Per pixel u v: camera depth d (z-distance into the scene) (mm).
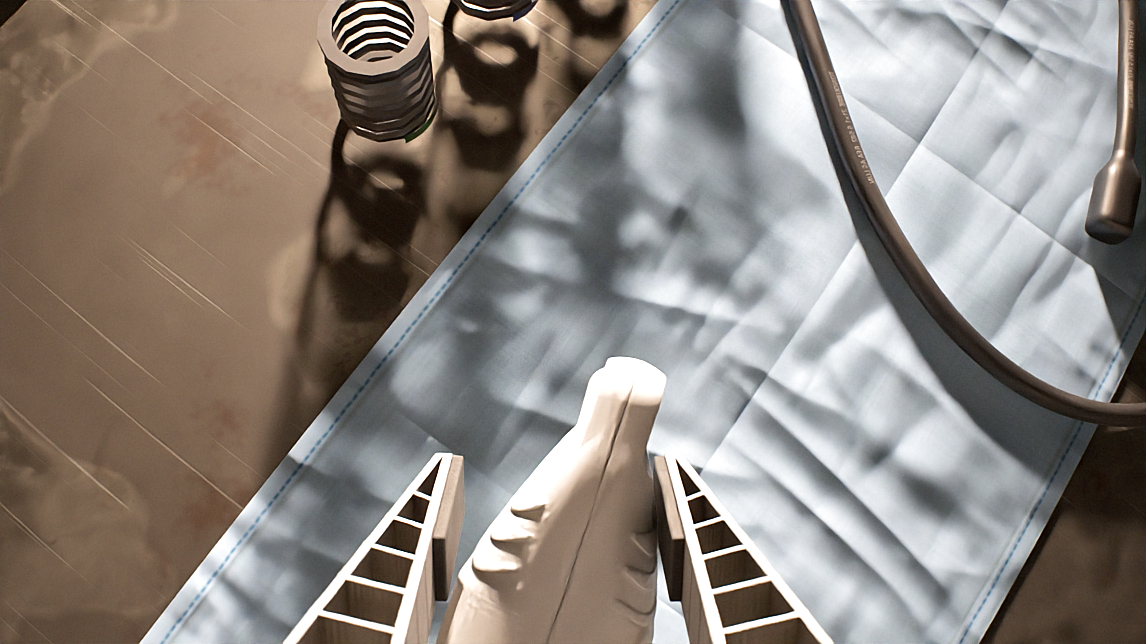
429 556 149
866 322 305
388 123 296
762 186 315
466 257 301
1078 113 332
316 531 277
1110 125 331
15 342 286
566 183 310
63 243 295
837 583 283
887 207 308
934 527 289
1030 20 341
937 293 301
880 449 294
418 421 287
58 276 292
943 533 289
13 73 309
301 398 288
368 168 308
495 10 317
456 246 302
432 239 304
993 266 313
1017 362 305
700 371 297
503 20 326
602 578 157
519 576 158
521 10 320
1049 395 295
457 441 286
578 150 313
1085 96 334
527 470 286
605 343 297
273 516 277
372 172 308
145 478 278
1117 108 328
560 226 306
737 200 313
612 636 158
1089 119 331
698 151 316
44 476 276
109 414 282
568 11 328
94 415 282
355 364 292
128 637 266
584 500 158
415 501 166
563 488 159
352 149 310
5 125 304
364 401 288
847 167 313
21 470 276
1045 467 296
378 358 291
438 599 155
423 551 146
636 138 316
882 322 305
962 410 299
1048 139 328
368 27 288
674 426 292
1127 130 319
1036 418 300
